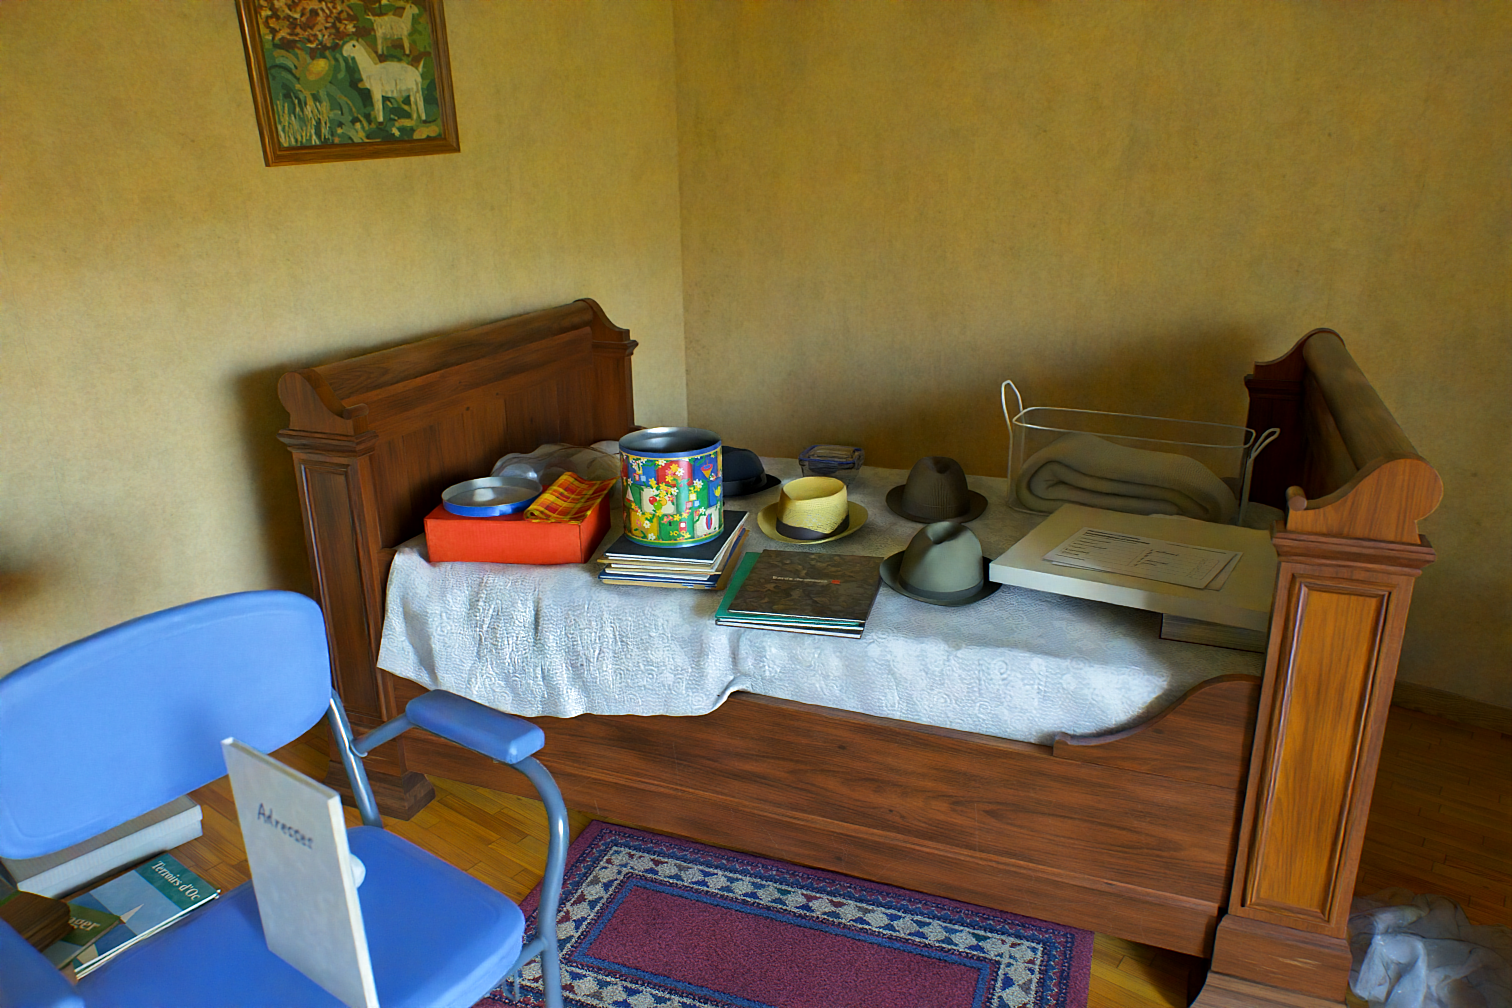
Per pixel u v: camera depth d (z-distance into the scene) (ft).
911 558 6.820
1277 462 8.455
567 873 7.147
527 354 9.402
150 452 8.268
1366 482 4.883
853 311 11.439
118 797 4.257
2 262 7.272
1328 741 5.294
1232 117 8.757
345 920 3.720
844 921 6.667
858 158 10.928
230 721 4.608
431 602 7.176
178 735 4.441
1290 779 5.421
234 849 7.487
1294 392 8.252
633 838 7.501
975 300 10.553
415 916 4.365
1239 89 8.673
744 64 11.463
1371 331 8.552
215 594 8.889
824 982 6.183
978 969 6.264
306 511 7.371
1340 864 5.434
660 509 7.049
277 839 3.856
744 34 11.365
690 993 6.116
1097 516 7.431
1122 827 5.887
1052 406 10.353
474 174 10.167
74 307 7.669
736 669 6.631
